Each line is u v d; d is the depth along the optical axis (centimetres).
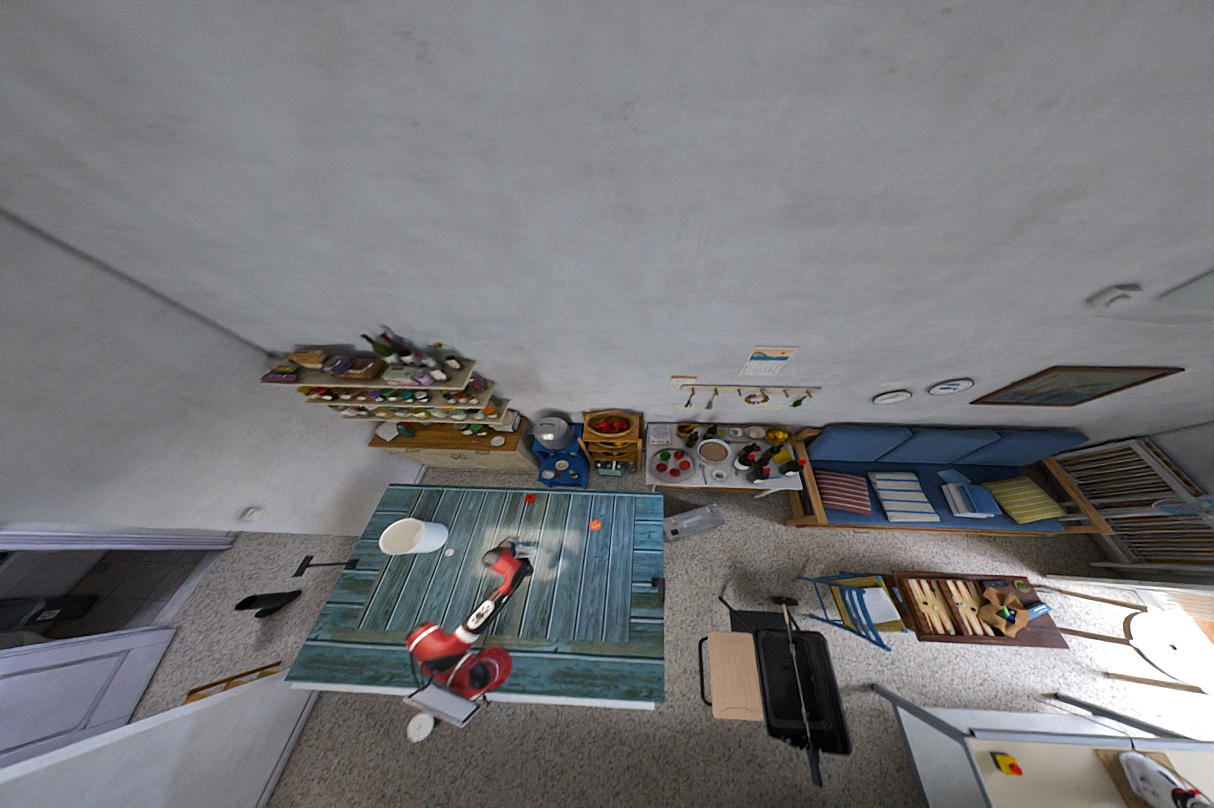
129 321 131.9
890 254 107.0
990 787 143.6
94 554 270.1
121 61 69.9
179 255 119.0
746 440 246.7
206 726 161.7
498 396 223.6
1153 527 233.0
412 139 81.5
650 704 152.6
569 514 206.9
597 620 172.5
